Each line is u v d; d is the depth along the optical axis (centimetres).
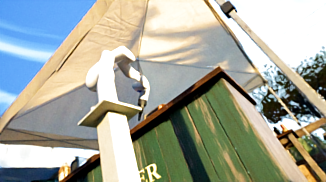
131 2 199.6
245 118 86.7
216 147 90.6
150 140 116.6
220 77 101.1
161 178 103.6
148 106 408.2
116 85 345.8
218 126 93.3
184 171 96.7
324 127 255.4
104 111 88.3
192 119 104.5
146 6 218.0
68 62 223.0
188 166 96.3
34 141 281.5
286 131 243.0
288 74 60.6
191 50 296.6
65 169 180.7
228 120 91.2
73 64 231.1
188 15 227.0
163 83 372.3
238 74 363.2
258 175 76.8
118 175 71.3
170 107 109.8
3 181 482.6
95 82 107.0
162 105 120.4
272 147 86.8
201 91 105.5
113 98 96.3
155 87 379.5
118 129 85.3
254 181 77.0
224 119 92.6
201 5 212.4
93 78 106.9
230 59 318.8
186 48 292.1
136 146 122.1
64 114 307.9
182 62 348.7
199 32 254.1
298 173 100.3
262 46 68.6
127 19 220.4
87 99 321.7
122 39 247.9
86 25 170.2
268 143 85.0
